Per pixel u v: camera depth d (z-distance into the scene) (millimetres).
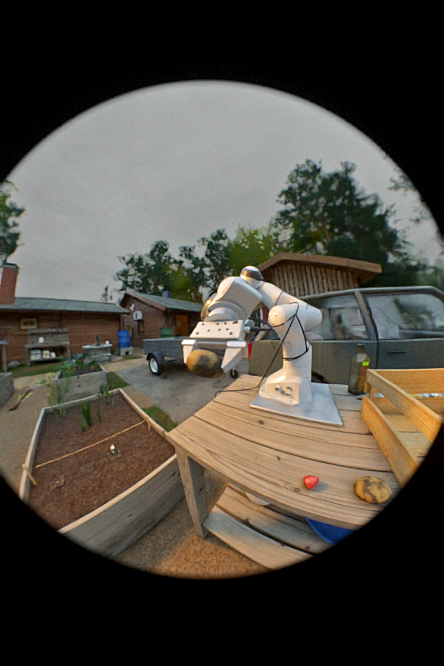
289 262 3170
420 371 148
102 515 192
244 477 178
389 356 618
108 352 4515
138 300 8310
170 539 257
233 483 178
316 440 226
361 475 104
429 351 385
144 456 527
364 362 337
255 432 303
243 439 283
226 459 227
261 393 489
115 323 6012
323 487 117
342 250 3933
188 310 6277
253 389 571
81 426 615
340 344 891
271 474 174
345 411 288
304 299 1208
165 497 409
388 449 108
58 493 206
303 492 122
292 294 3107
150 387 2200
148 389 2112
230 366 175
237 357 178
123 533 205
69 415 738
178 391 2060
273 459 208
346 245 3774
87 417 682
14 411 801
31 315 3076
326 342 968
